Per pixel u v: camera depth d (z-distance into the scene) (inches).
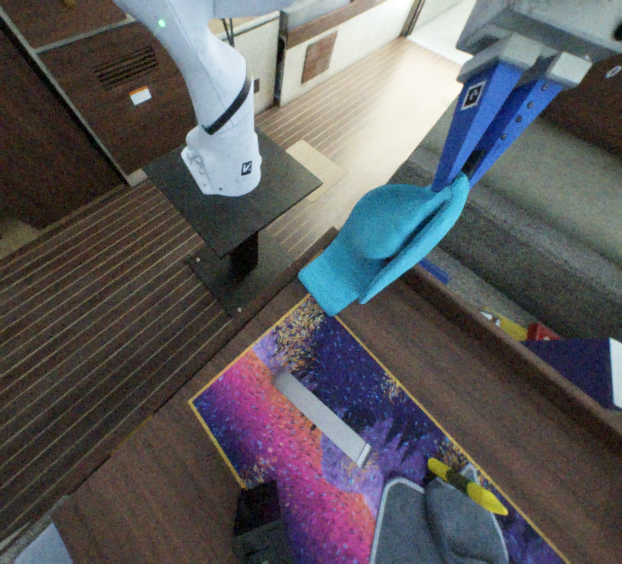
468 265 26.56
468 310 11.48
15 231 42.09
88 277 41.36
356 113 64.36
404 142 60.56
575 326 22.48
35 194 38.17
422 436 10.52
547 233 20.86
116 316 38.91
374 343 12.10
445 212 6.02
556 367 18.23
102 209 47.26
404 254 7.12
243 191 20.19
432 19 90.35
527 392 11.54
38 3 25.12
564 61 4.64
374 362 11.69
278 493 8.82
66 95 32.27
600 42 4.44
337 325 12.34
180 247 44.75
